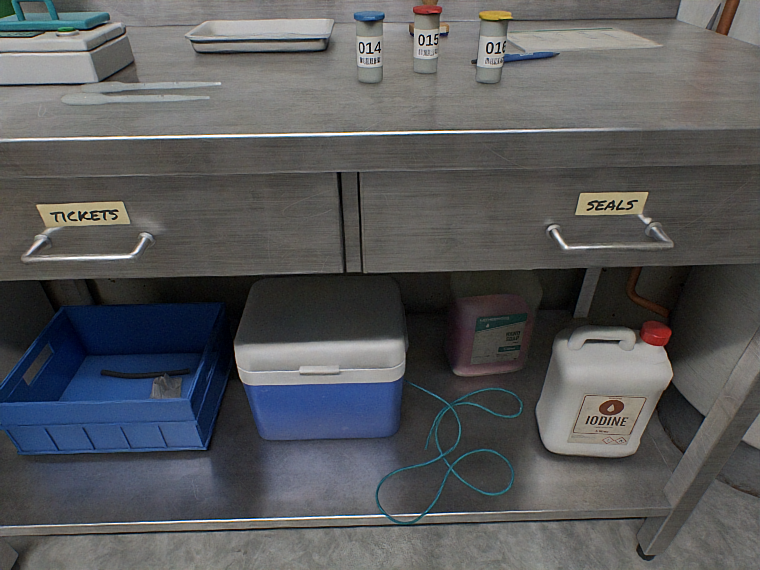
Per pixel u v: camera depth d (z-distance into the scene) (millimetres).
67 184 497
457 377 1149
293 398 932
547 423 959
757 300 909
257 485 935
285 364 877
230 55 717
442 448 996
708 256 568
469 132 458
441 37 811
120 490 929
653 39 782
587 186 513
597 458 974
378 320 917
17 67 582
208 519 882
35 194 502
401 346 880
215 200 511
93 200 508
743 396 714
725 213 536
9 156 460
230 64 673
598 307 1369
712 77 597
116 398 1092
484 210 527
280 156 467
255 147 461
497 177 504
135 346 1189
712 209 533
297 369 884
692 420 1162
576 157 475
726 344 987
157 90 573
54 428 936
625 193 517
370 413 966
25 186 497
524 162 477
